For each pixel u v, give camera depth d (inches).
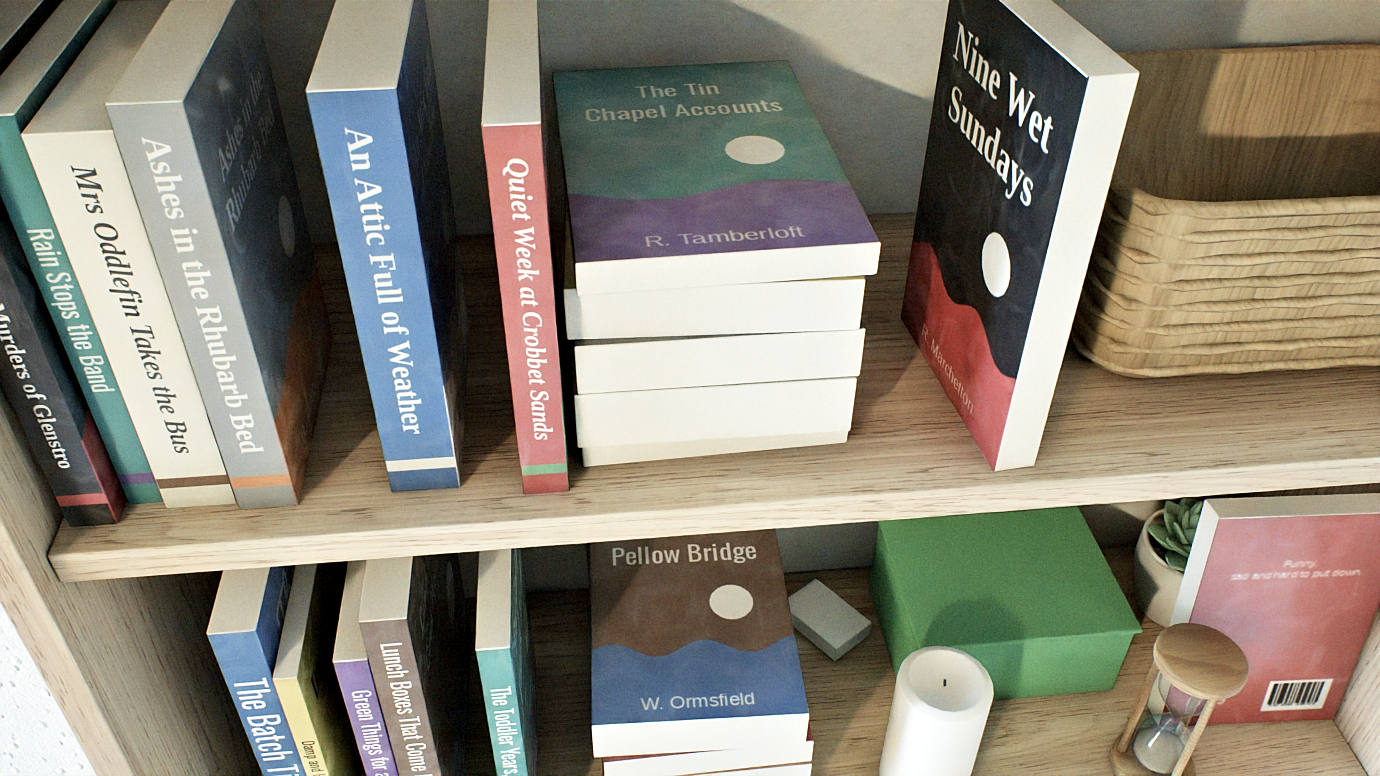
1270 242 21.48
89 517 20.20
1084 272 18.99
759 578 30.23
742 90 23.69
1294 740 32.39
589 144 21.79
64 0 19.31
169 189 16.66
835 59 26.31
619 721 26.79
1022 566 33.44
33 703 38.84
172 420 19.47
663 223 19.58
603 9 24.98
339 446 22.04
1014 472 21.63
